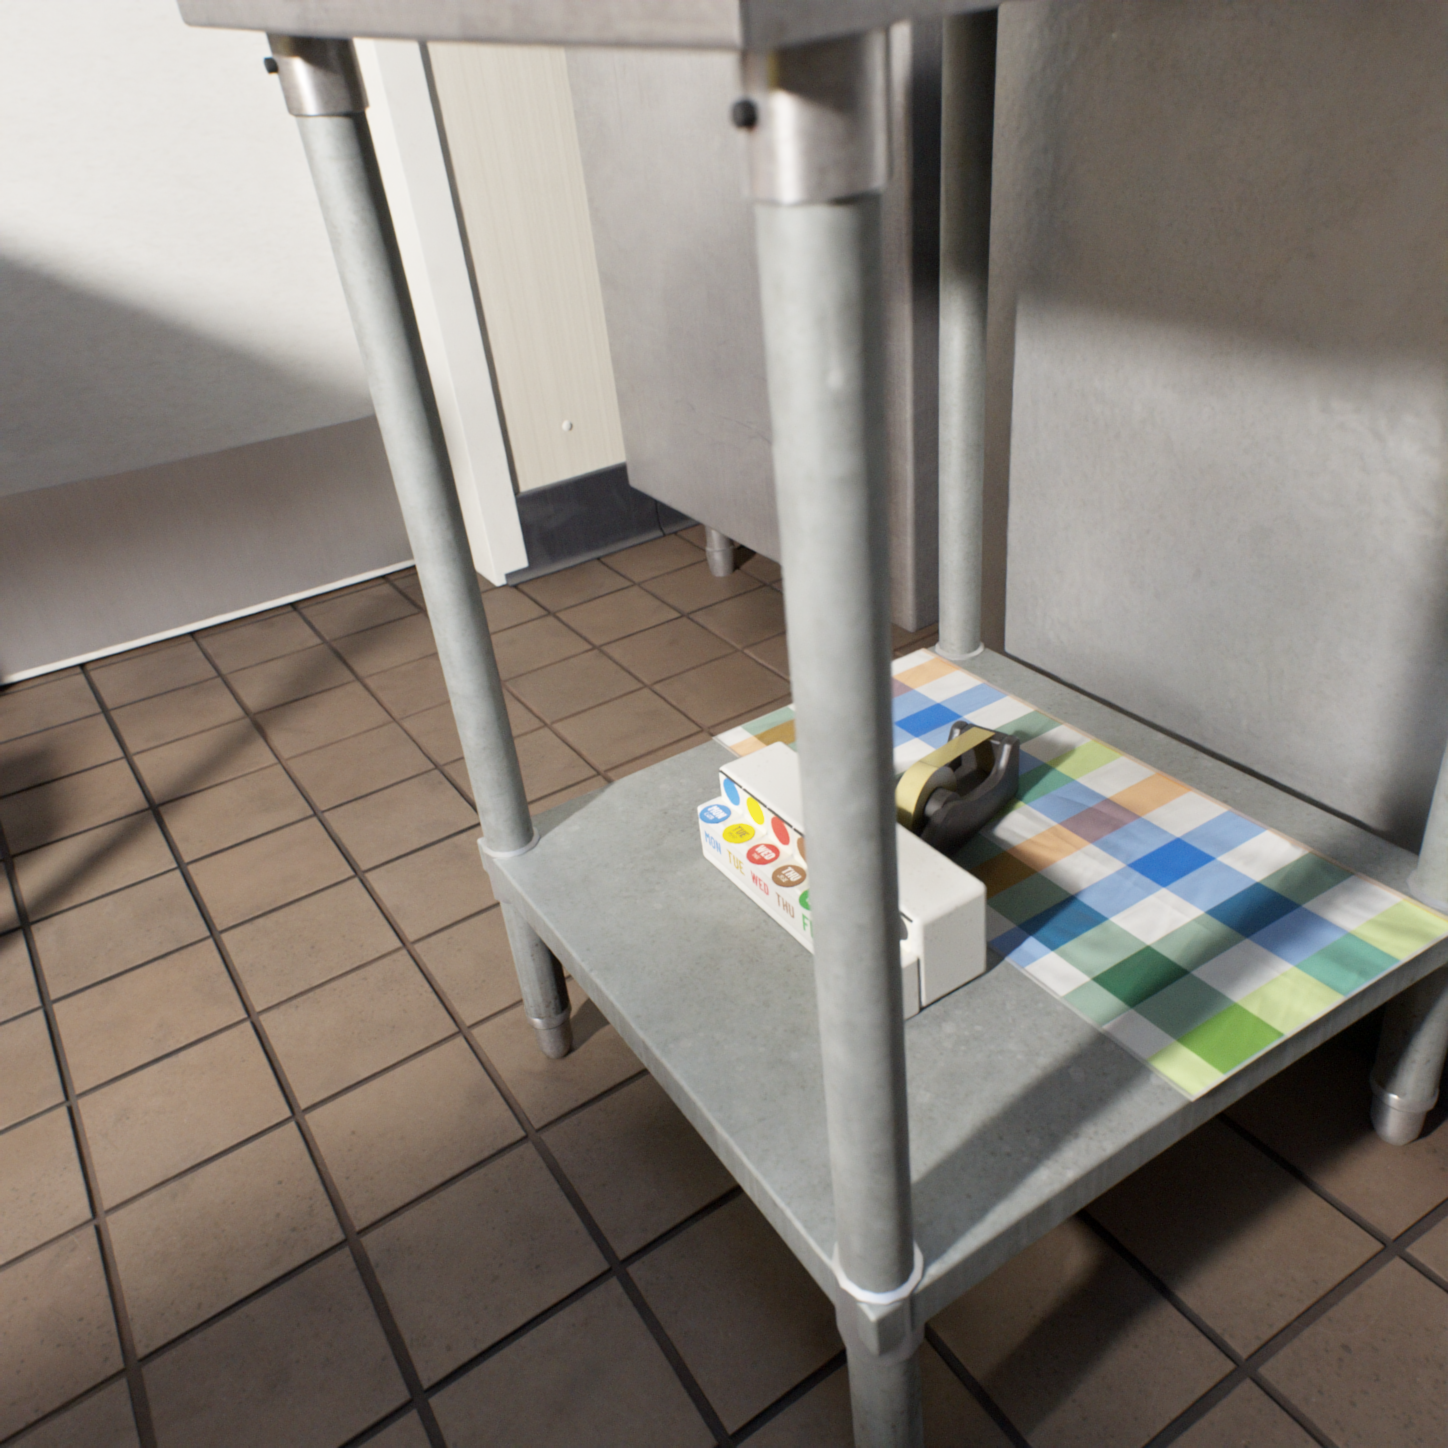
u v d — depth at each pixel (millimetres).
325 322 1956
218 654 1968
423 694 1795
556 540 2120
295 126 1840
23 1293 1025
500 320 1934
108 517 1902
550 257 1939
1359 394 882
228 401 1927
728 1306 940
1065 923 896
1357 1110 1042
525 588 2079
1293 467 941
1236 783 1022
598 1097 1125
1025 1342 899
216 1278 1012
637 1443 866
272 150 1836
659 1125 1087
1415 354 844
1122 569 1115
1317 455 923
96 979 1333
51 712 1850
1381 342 859
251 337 1910
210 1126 1143
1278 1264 935
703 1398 891
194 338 1871
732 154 1429
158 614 1992
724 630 1879
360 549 2121
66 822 1596
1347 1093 1057
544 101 1850
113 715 1826
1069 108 1002
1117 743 1087
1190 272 958
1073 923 895
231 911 1406
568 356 2016
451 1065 1171
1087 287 1042
